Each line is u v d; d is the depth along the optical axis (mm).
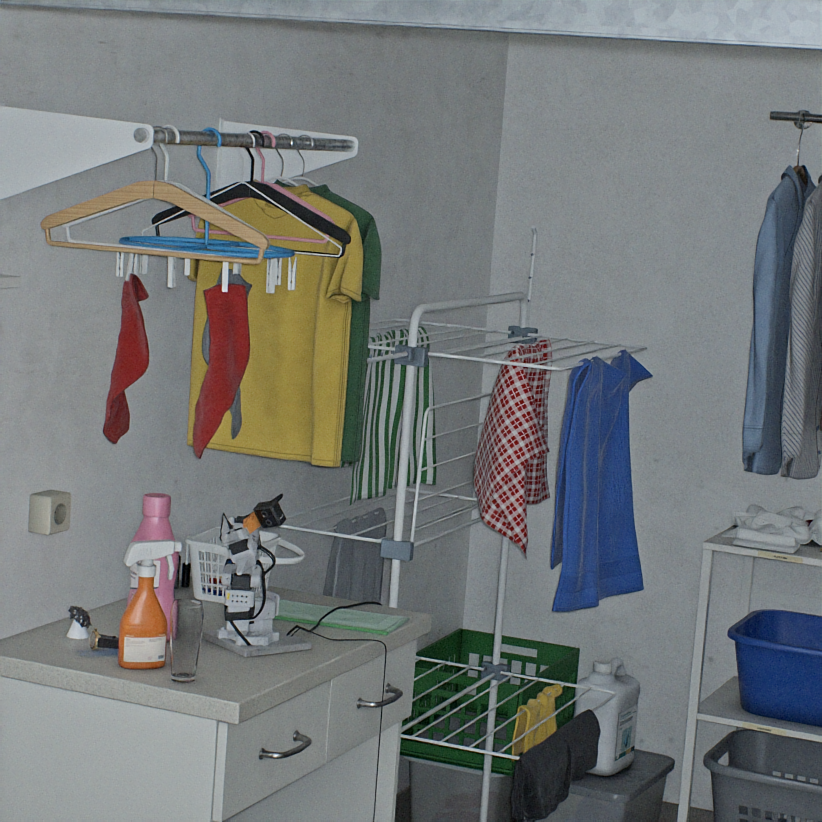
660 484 5532
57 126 3461
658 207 5464
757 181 5353
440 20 2290
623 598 5604
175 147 4057
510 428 4449
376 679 3989
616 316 5537
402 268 5123
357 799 4222
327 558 4928
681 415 5492
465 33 5306
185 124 4081
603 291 5545
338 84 4676
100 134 3430
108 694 3514
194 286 4191
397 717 4109
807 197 5044
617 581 4556
